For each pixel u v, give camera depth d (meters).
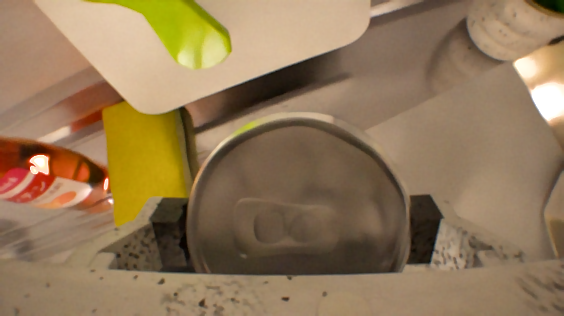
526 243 0.281
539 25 0.230
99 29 0.198
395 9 0.335
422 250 0.108
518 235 0.283
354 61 0.328
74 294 0.065
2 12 0.199
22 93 0.291
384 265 0.101
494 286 0.064
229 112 0.328
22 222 0.324
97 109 0.331
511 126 0.301
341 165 0.103
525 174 0.292
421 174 0.300
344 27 0.270
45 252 0.316
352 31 0.277
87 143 0.334
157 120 0.295
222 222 0.106
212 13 0.219
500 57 0.298
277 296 0.066
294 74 0.330
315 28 0.262
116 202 0.285
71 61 0.283
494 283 0.065
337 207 0.103
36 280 0.068
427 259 0.109
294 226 0.104
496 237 0.091
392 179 0.100
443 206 0.108
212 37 0.175
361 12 0.261
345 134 0.101
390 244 0.101
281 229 0.104
